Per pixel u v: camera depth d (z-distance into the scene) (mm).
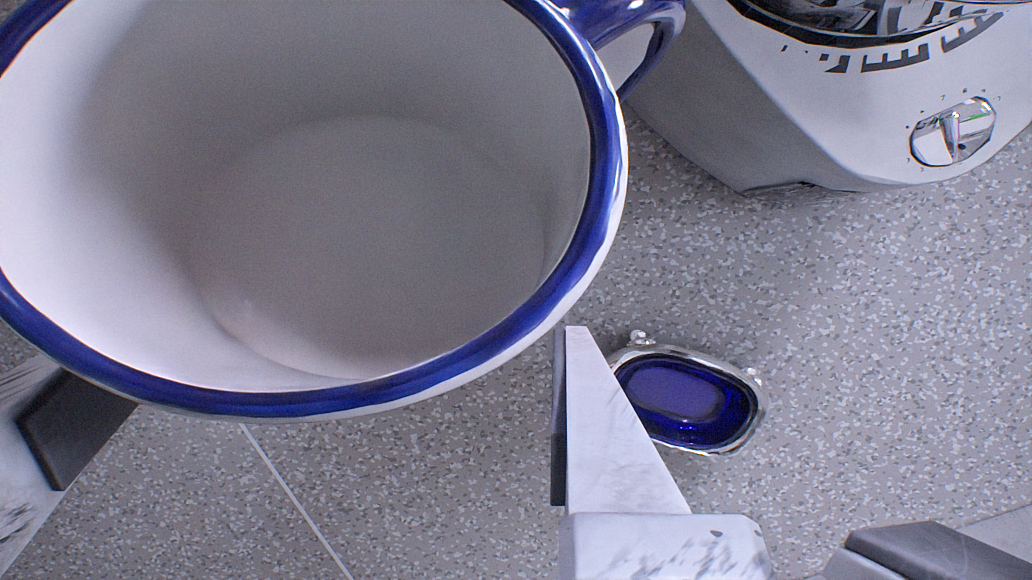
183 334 140
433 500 446
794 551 441
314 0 122
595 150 100
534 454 439
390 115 179
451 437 440
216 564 459
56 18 101
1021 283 411
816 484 434
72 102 116
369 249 183
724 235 415
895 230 410
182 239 170
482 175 186
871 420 427
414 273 183
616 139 100
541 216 175
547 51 105
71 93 114
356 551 454
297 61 145
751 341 423
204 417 95
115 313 120
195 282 173
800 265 415
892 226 410
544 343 429
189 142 155
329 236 183
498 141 167
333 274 182
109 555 462
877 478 432
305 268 182
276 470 448
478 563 451
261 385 111
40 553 465
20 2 413
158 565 462
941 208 407
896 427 427
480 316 182
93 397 121
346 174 185
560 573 71
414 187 185
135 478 453
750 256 416
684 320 423
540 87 118
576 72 101
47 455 109
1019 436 424
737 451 393
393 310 181
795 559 442
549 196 154
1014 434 424
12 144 106
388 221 184
